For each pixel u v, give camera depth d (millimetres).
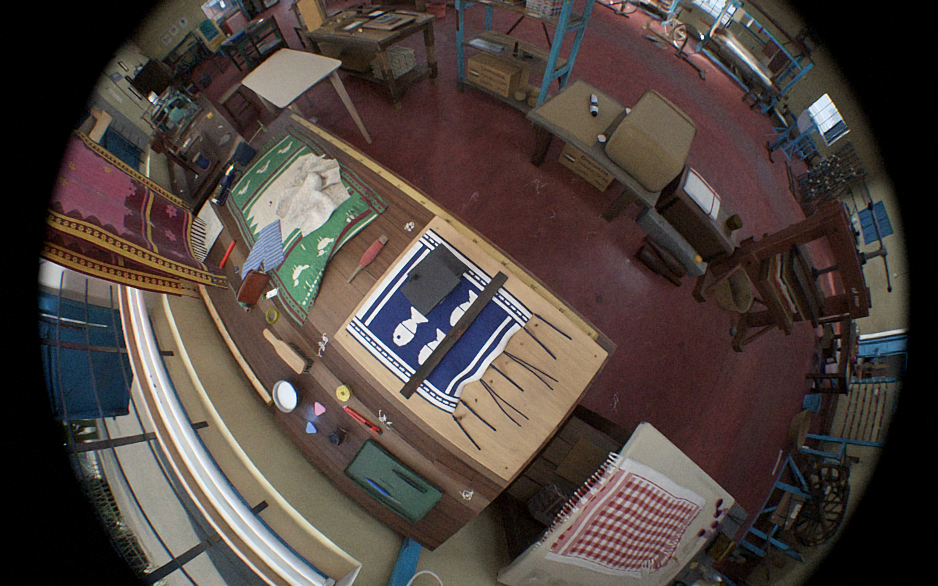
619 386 1407
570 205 1593
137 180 244
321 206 696
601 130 1231
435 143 1664
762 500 1127
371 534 521
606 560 544
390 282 658
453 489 588
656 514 574
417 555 499
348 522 509
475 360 622
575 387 620
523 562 556
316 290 656
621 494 596
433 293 595
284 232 700
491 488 589
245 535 216
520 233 1553
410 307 648
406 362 625
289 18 2495
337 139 763
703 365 1425
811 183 1492
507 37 1278
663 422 1362
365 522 553
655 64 2064
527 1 783
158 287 275
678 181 1196
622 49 2074
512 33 2009
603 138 1179
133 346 252
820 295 623
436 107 1733
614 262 1534
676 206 1259
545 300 656
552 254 1534
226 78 2104
